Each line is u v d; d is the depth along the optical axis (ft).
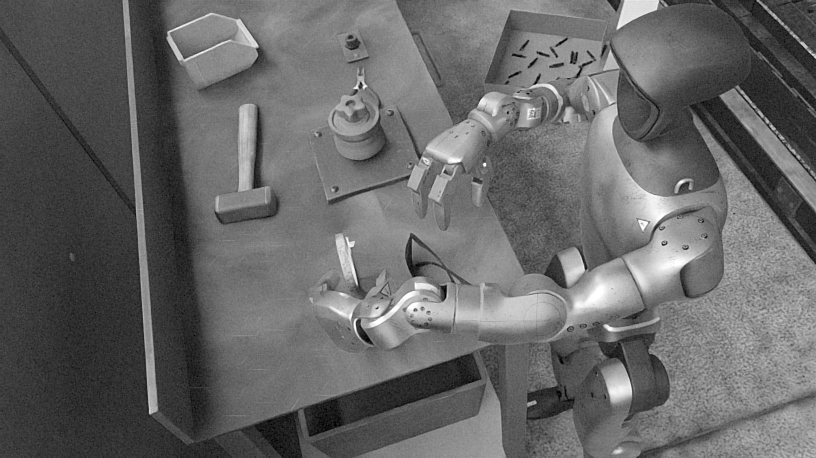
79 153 4.175
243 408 3.139
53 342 3.136
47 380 2.980
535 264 6.834
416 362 3.170
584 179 3.075
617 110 2.669
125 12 4.372
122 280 4.224
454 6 9.337
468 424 5.144
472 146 3.155
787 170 6.616
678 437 5.707
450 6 9.347
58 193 3.694
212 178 3.989
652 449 5.687
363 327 2.639
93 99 4.744
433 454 5.045
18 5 3.955
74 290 3.519
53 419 2.929
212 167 4.040
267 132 4.155
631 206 2.731
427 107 4.119
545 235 7.019
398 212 3.686
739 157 7.181
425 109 4.111
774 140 6.843
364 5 4.767
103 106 4.913
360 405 5.288
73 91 4.406
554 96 3.523
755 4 8.271
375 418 4.505
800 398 5.794
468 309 2.570
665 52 2.239
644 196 2.686
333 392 3.132
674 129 2.556
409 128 4.036
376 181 3.779
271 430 6.156
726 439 5.653
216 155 4.093
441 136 3.291
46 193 3.548
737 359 6.033
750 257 6.598
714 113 7.471
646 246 2.598
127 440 3.586
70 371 3.209
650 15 2.337
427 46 4.809
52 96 4.034
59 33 4.484
